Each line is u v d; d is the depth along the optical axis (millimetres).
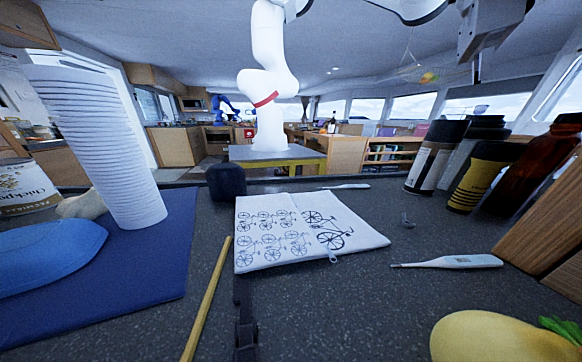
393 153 1633
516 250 191
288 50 1963
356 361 118
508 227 268
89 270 182
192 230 247
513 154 238
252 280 176
